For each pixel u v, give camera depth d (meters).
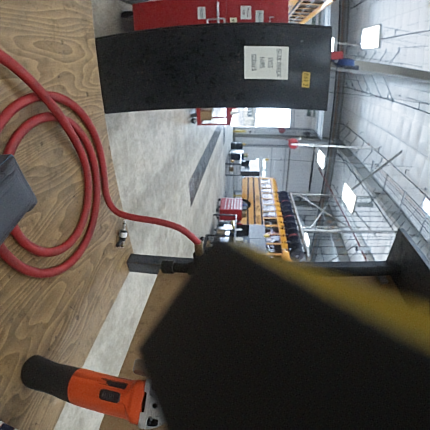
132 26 2.326
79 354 0.455
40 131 0.363
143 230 3.027
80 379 0.296
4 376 0.263
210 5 1.927
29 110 0.333
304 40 1.411
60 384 0.288
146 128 2.999
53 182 0.406
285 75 1.533
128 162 2.567
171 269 0.638
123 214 0.579
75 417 1.448
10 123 0.299
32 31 0.306
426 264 0.484
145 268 0.710
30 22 0.297
